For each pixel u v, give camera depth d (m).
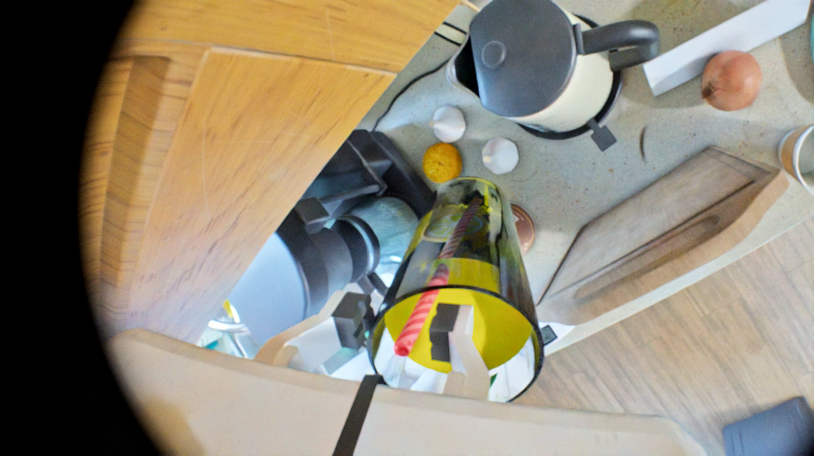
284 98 0.083
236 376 0.097
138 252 0.092
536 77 0.328
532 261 0.616
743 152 0.453
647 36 0.307
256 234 0.139
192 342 0.206
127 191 0.074
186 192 0.086
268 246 0.392
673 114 0.480
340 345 0.142
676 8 0.447
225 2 0.052
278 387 0.096
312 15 0.067
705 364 1.401
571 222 0.573
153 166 0.071
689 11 0.442
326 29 0.073
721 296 1.324
